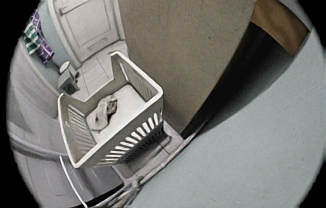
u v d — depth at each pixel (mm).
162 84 438
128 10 244
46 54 405
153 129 495
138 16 240
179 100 411
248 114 134
